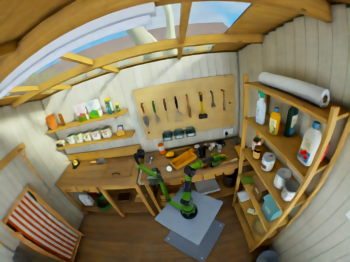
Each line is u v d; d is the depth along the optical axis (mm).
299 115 740
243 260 1058
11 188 726
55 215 1162
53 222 1080
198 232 1003
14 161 868
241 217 1507
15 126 958
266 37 865
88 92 1494
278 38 740
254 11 540
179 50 1092
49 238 892
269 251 919
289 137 766
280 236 915
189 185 1061
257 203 1061
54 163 1551
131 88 1536
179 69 1488
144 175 1532
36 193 1022
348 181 351
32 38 271
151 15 340
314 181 612
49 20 262
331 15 284
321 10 284
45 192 1225
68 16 275
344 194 362
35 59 305
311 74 563
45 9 206
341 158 415
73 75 926
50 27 275
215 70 1518
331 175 476
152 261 1212
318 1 266
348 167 364
